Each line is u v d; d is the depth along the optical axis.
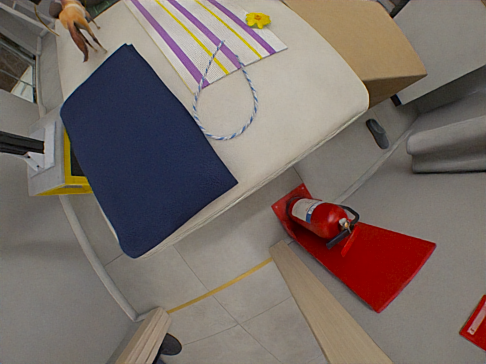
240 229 0.870
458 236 0.182
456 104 0.508
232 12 0.253
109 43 0.256
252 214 0.872
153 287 0.860
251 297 0.859
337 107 0.257
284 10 0.263
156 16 0.254
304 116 0.254
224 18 0.253
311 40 0.258
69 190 0.619
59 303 0.452
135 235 0.215
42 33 0.878
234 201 0.274
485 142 0.175
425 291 0.172
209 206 0.256
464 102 0.441
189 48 0.250
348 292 0.325
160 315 0.794
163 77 0.252
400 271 0.242
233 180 0.221
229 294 0.860
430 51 0.408
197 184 0.219
